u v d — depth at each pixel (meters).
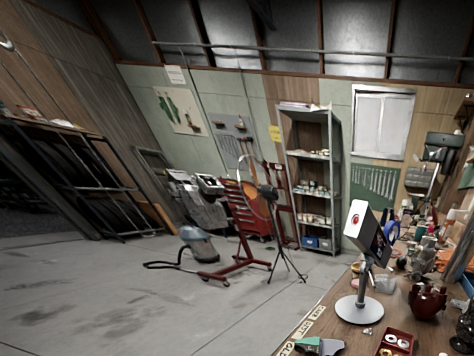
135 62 2.312
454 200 1.593
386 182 2.520
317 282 2.327
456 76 1.778
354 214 0.219
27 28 1.835
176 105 2.512
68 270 1.851
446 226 1.035
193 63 2.233
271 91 2.182
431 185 1.892
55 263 1.929
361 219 0.215
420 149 2.206
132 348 1.193
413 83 1.872
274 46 1.978
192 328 1.405
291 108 1.981
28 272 1.739
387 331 0.333
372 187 2.604
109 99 2.398
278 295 1.954
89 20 2.154
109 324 1.336
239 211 2.991
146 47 2.239
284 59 2.024
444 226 1.045
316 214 3.067
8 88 1.820
